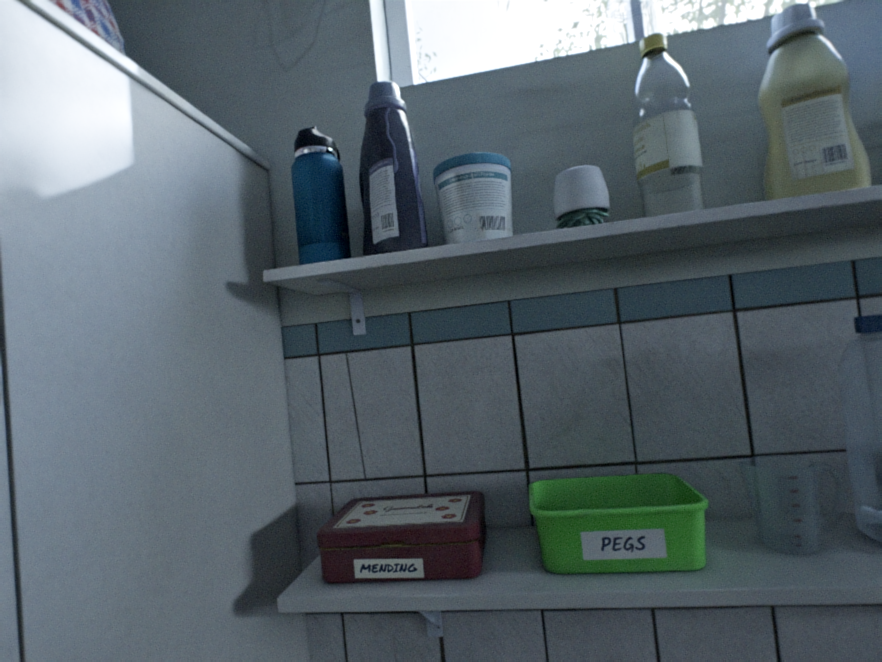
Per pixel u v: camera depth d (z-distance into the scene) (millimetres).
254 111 811
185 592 519
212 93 825
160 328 524
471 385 738
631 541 537
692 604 493
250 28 816
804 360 665
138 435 479
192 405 561
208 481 574
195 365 573
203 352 590
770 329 673
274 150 803
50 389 396
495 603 525
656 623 686
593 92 721
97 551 422
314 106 793
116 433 454
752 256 679
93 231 453
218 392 611
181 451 535
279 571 706
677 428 689
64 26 440
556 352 719
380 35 829
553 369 719
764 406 671
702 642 676
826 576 493
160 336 523
